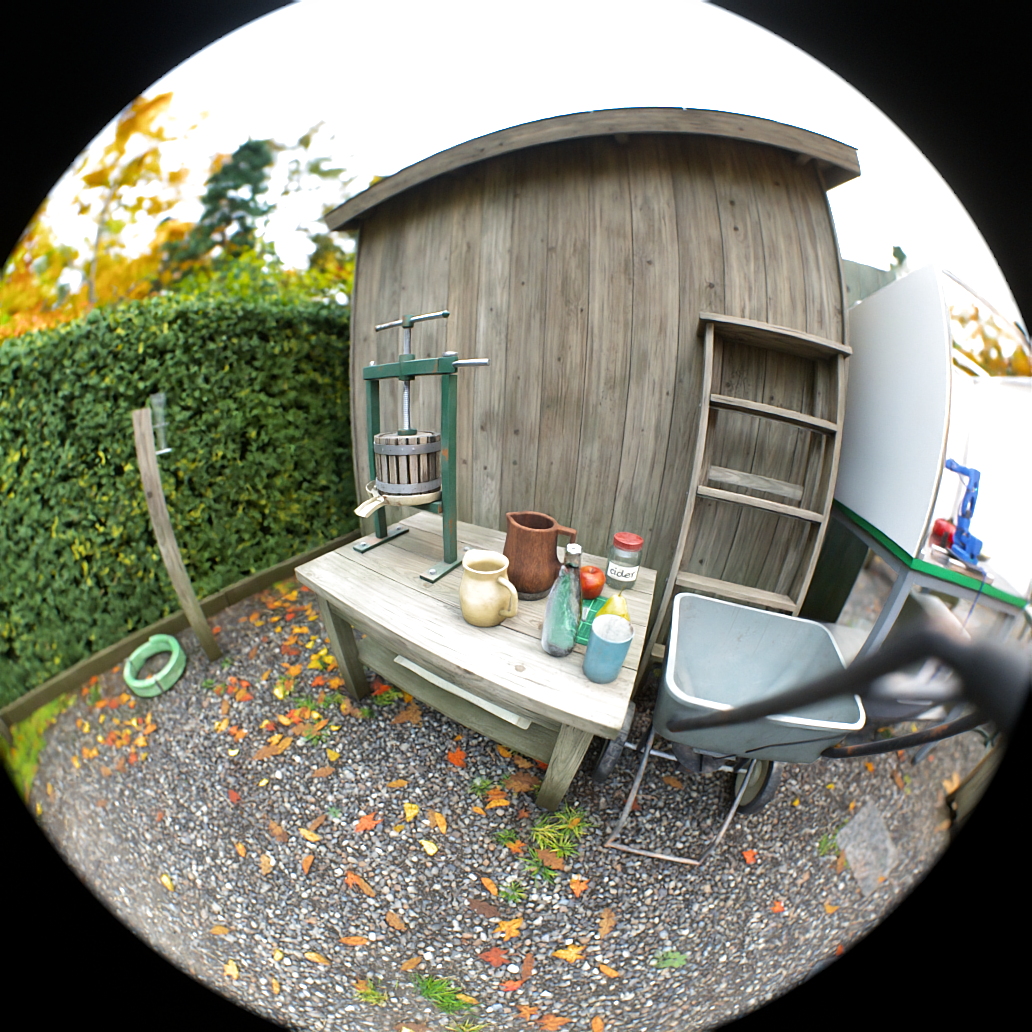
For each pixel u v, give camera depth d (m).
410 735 0.845
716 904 0.267
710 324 0.637
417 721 0.895
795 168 0.309
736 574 0.892
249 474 1.376
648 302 0.783
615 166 0.623
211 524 1.293
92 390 0.546
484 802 0.654
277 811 0.500
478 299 1.037
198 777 0.481
